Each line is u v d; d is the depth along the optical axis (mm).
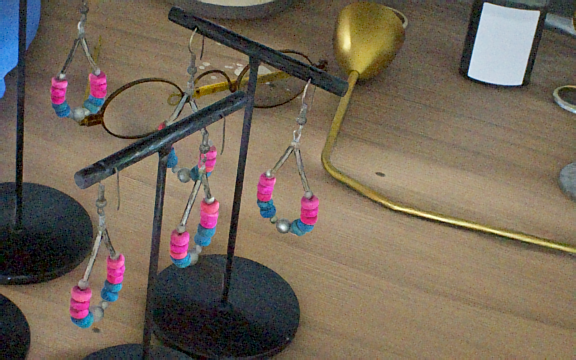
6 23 674
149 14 738
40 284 577
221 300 572
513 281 614
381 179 657
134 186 631
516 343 585
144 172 640
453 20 770
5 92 672
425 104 707
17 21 681
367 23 699
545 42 764
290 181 647
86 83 685
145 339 510
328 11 761
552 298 609
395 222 634
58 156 641
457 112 705
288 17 752
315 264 607
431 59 738
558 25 753
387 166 665
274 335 564
